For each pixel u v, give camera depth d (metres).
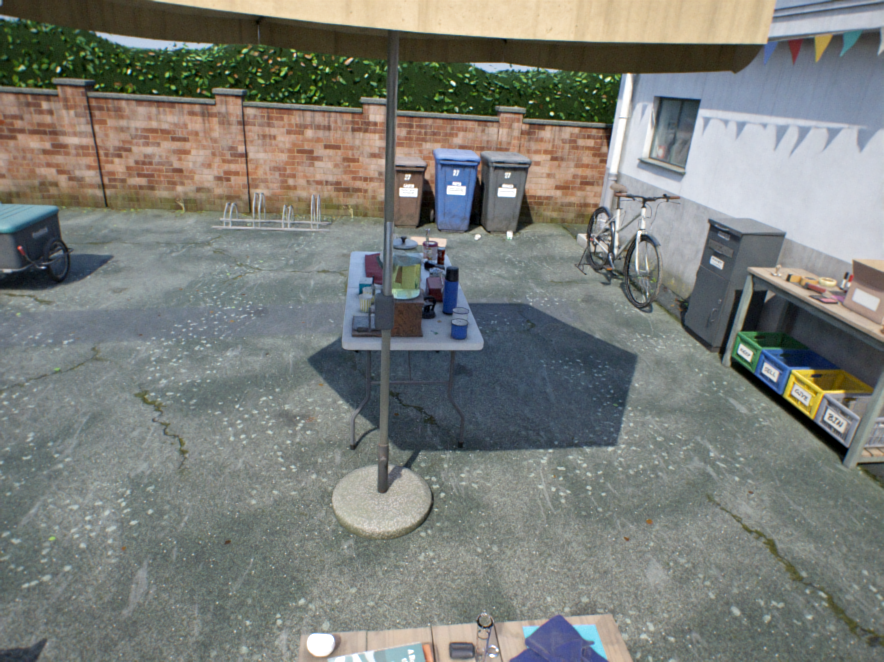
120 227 6.843
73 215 7.208
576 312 5.239
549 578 2.388
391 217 2.153
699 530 2.710
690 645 2.138
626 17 0.976
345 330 2.802
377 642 1.271
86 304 4.679
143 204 7.742
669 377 4.158
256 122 7.500
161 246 6.256
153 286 5.145
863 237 3.677
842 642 2.193
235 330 4.409
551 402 3.719
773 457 3.308
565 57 2.686
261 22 2.764
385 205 2.136
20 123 7.155
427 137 7.854
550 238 7.720
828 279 3.861
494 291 5.618
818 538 2.711
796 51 4.009
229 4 0.891
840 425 3.302
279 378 3.775
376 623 2.139
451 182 7.327
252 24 2.760
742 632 2.206
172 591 2.208
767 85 4.576
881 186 3.550
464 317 2.910
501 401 3.690
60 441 3.013
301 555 2.415
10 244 4.551
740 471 3.163
